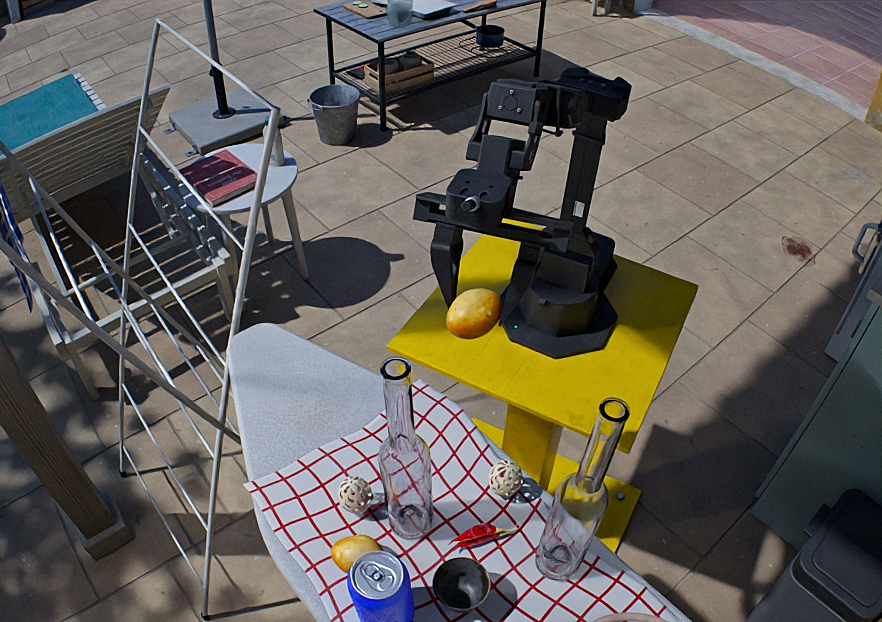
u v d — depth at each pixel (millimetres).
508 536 829
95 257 2473
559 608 759
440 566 740
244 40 4056
